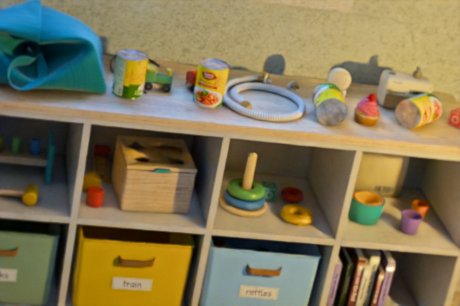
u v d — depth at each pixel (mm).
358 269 3346
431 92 3293
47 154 3214
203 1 3294
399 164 3466
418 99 3196
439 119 3304
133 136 3262
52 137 3209
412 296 3580
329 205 3298
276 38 3370
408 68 3468
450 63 3481
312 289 3379
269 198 3343
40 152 3226
